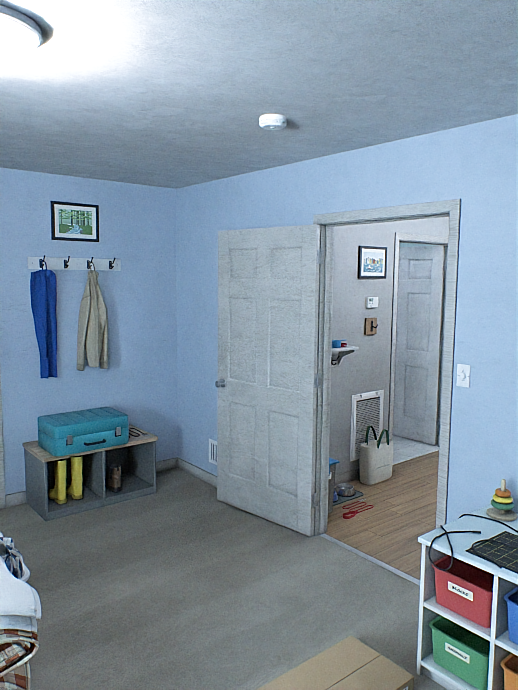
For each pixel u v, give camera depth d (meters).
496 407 2.720
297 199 3.699
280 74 2.092
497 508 2.583
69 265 4.310
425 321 5.773
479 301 2.756
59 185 4.230
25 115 2.665
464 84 2.179
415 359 5.887
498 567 2.146
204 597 3.031
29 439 4.255
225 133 2.961
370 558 3.464
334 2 1.541
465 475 2.870
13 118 2.718
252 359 3.972
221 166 3.848
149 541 3.664
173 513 4.101
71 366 4.409
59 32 1.749
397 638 2.703
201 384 4.720
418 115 2.599
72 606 2.937
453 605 2.339
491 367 2.728
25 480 4.255
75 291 4.377
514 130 2.575
